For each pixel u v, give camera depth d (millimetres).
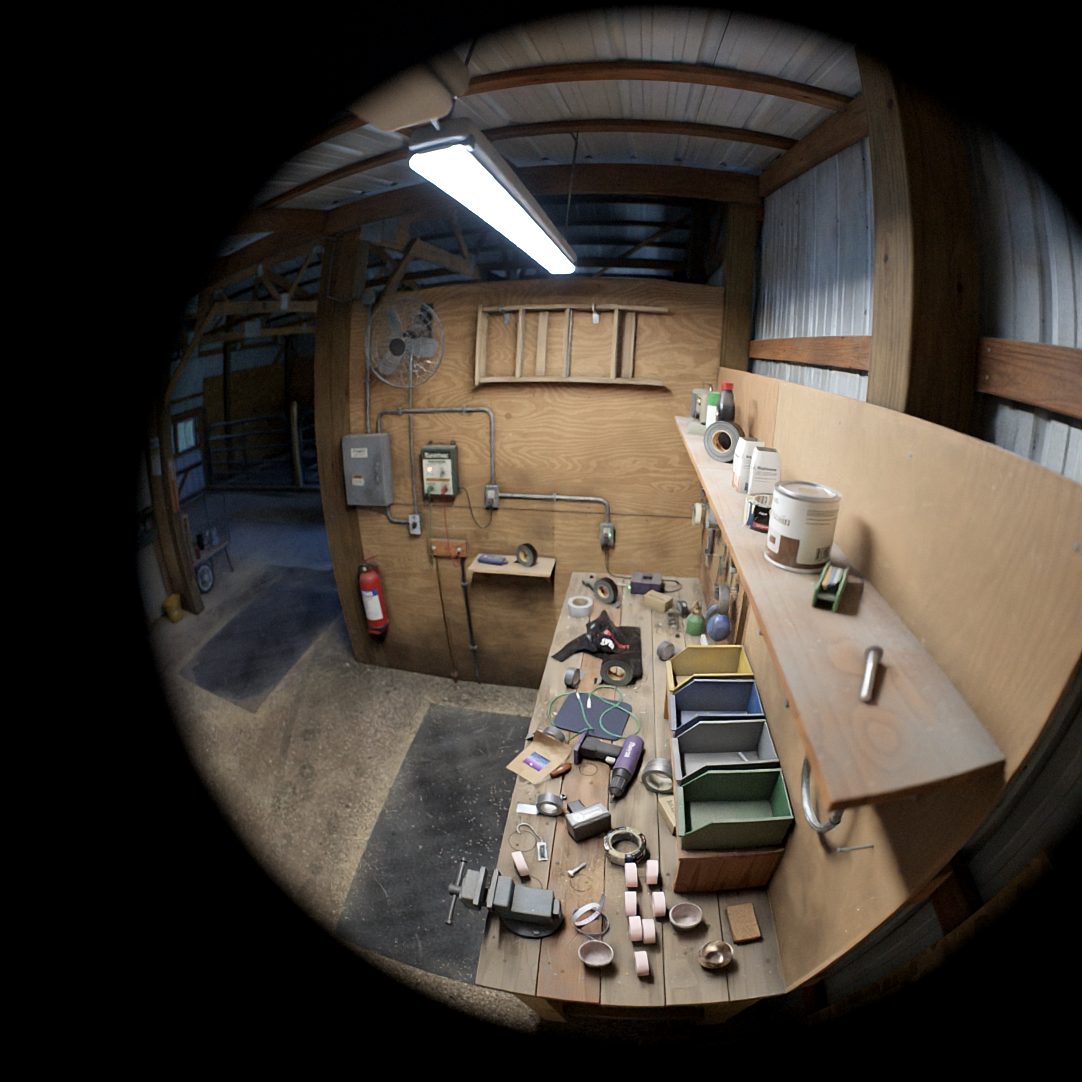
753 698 1290
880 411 675
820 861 686
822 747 374
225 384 6417
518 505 2547
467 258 3702
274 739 1970
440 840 1736
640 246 6402
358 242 1955
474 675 2938
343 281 2033
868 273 1049
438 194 1878
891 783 324
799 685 461
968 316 570
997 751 335
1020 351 485
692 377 2341
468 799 2032
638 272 7606
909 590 578
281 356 8477
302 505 5897
